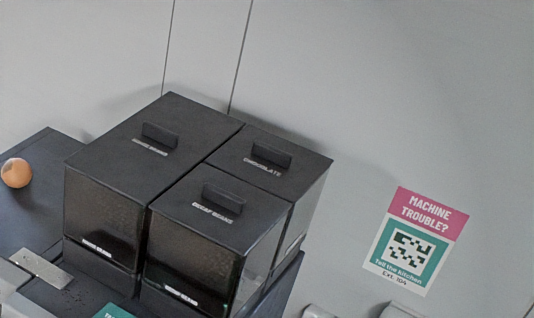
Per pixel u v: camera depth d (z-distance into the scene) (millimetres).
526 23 958
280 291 1275
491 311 1223
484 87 1035
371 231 1285
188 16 1276
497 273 1179
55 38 1508
